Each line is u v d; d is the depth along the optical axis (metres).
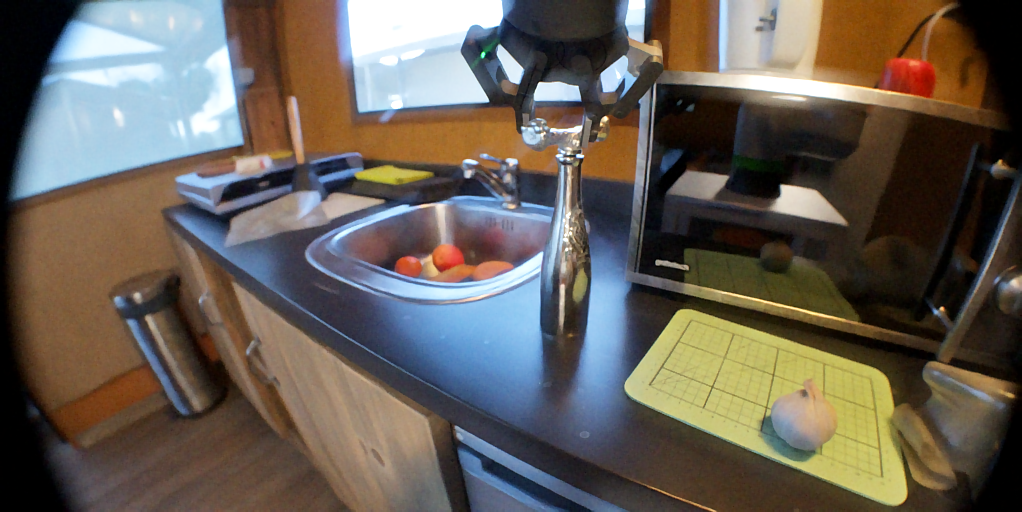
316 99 1.393
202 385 1.295
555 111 0.871
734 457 0.231
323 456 0.760
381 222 0.779
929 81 0.306
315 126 1.480
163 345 1.137
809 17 0.287
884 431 0.222
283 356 0.577
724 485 0.211
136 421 1.215
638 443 0.252
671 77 0.342
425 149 1.160
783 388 0.284
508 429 0.275
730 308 0.418
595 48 0.204
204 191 0.821
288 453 1.194
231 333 0.920
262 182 0.915
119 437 1.118
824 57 0.521
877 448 0.210
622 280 0.494
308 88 1.409
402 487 0.490
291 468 1.135
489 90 0.252
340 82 1.266
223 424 1.282
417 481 0.438
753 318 0.395
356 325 0.400
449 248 0.807
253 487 1.044
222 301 0.883
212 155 1.389
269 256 0.598
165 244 1.291
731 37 0.379
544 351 0.358
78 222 0.972
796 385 0.285
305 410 0.651
